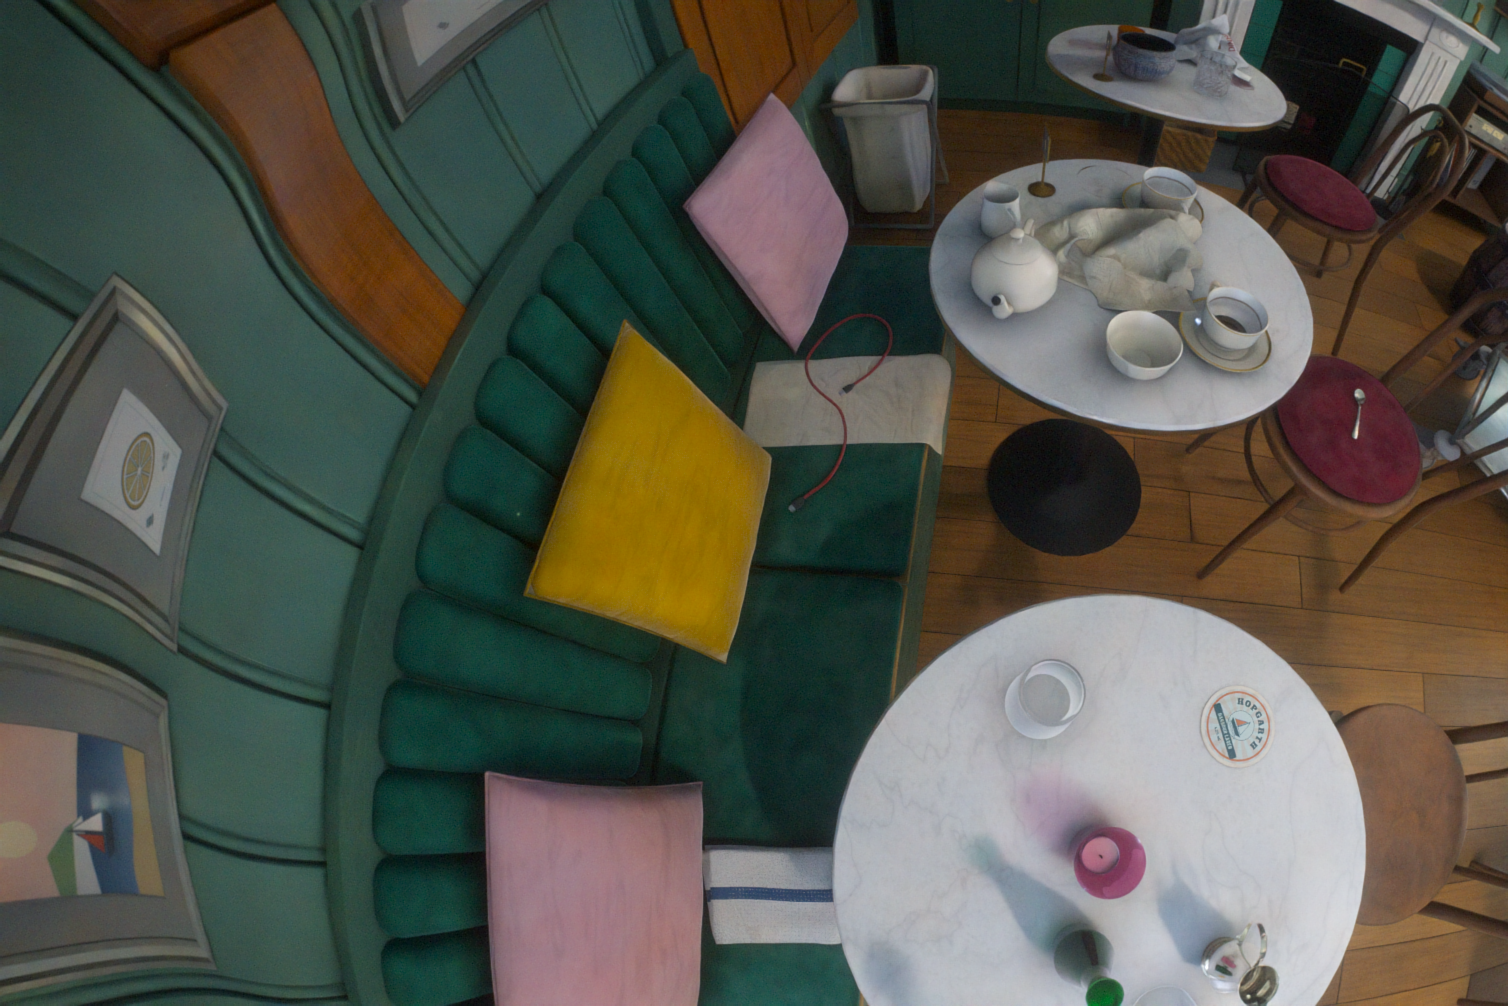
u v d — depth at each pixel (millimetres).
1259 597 1398
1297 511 1465
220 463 150
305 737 304
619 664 773
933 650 1354
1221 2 1259
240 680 211
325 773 329
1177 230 684
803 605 902
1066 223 732
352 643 352
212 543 155
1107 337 654
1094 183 811
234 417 158
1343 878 538
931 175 1592
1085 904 536
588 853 543
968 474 1476
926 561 1351
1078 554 1408
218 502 158
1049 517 1414
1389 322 1685
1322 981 506
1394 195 1787
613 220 598
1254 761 572
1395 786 838
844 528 937
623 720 859
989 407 1533
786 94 1065
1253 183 1402
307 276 205
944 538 1429
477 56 267
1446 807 825
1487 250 1444
